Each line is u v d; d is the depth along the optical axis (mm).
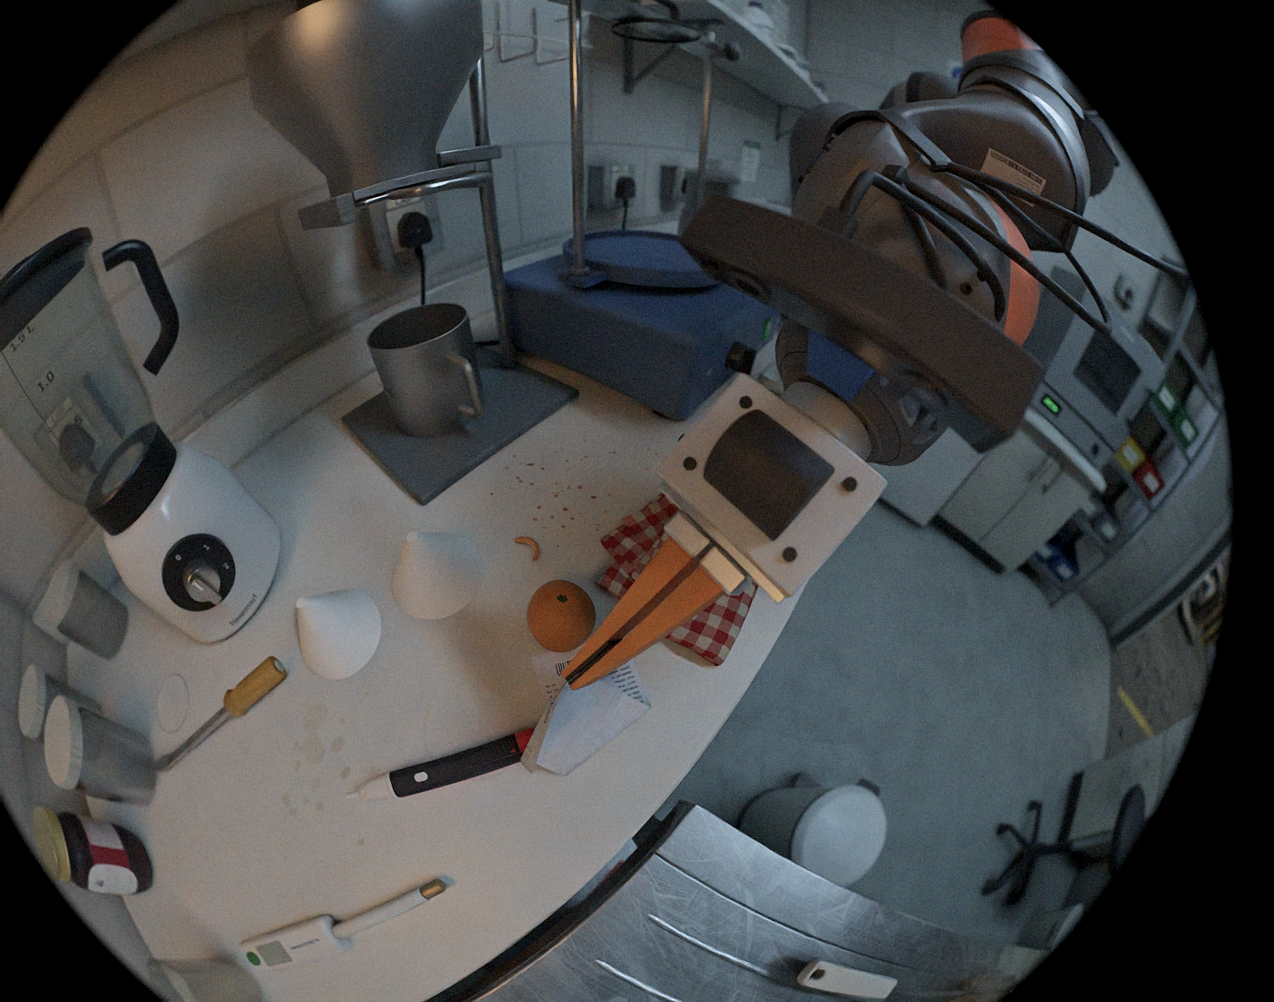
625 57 432
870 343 85
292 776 201
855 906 130
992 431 62
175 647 251
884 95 649
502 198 529
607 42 388
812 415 147
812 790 655
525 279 440
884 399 125
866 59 552
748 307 398
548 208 609
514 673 269
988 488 1065
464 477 390
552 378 477
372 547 337
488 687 262
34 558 153
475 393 360
